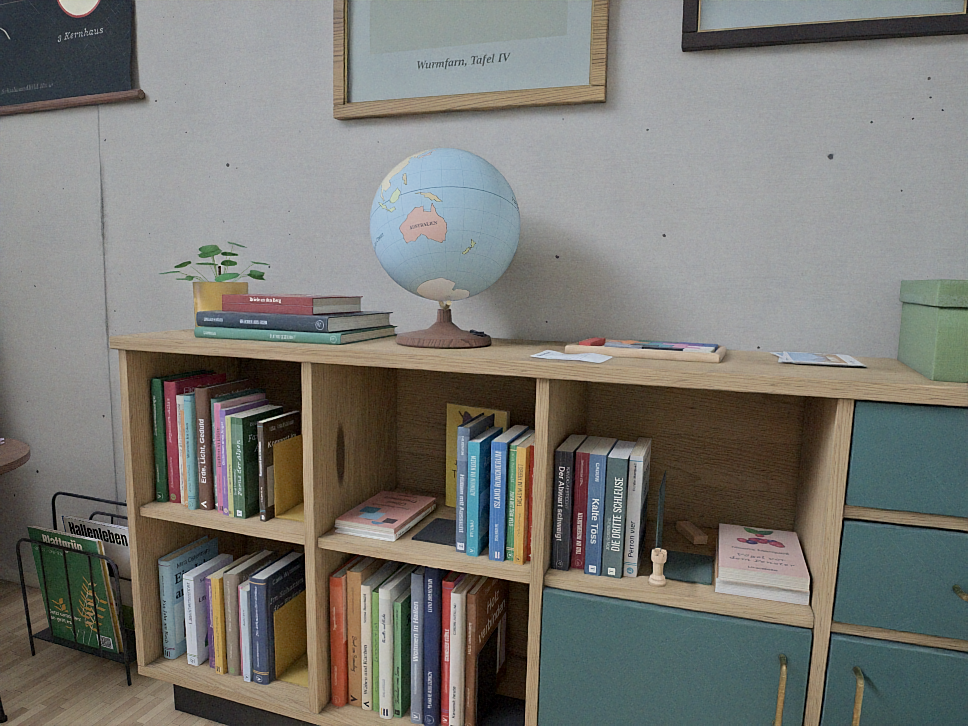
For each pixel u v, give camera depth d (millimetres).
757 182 1177
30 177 1740
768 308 1196
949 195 1083
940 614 854
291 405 1528
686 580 1024
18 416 1861
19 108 1692
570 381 1137
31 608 1794
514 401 1352
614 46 1227
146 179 1613
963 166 1071
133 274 1661
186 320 1623
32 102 1682
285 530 1202
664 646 980
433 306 1406
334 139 1436
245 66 1486
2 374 1862
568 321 1317
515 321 1352
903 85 1085
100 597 1466
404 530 1198
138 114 1599
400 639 1184
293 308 1208
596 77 1223
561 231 1301
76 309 1739
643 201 1244
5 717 1330
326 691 1232
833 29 1089
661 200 1233
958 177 1075
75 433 1793
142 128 1600
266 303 1234
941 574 849
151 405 1319
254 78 1482
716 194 1201
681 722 985
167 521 1377
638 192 1245
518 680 1329
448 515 1298
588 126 1260
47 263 1754
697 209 1215
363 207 1432
